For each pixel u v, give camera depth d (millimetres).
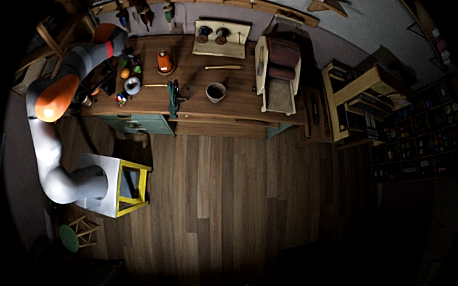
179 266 1448
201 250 1536
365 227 1764
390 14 530
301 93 1148
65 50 687
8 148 448
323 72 1402
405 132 1557
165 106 926
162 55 814
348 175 2083
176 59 993
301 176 1910
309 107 1311
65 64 281
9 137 458
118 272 1100
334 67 1369
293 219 1799
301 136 1850
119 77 887
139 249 1388
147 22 786
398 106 1080
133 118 1102
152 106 909
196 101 971
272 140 1907
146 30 935
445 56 396
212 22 882
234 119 1387
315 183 1937
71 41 689
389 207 1860
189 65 1004
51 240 975
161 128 1379
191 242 1531
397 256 1232
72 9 409
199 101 975
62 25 419
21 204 586
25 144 746
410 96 890
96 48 380
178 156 1661
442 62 482
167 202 1557
